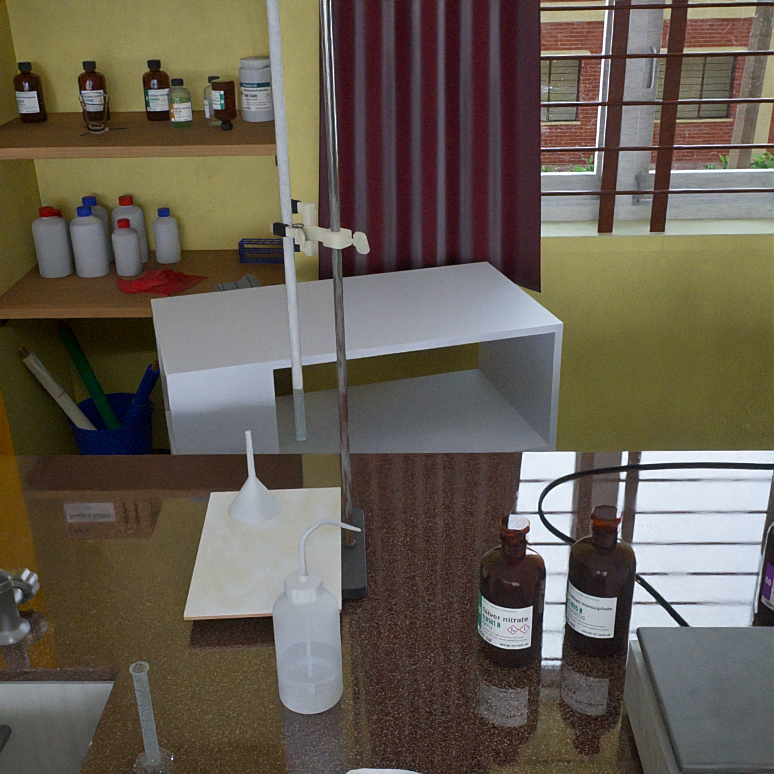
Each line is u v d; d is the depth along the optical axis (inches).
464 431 90.90
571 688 45.68
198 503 61.00
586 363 110.69
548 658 47.56
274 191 125.18
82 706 48.77
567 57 97.35
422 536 57.19
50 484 63.49
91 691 48.36
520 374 92.31
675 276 106.07
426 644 48.66
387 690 45.82
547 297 107.46
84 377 128.42
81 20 117.01
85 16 116.80
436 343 80.77
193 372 75.97
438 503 60.39
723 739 36.17
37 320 124.92
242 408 78.35
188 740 43.29
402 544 56.50
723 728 36.66
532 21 91.35
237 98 120.38
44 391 127.05
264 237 127.80
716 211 108.90
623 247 104.84
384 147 95.73
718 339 109.05
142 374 136.67
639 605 51.06
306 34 96.48
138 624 50.55
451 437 89.90
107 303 111.03
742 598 51.41
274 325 84.25
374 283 93.48
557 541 56.44
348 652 48.25
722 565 54.04
